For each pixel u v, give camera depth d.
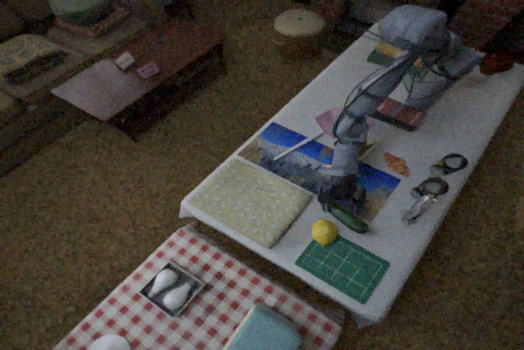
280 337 0.619
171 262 0.821
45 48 1.657
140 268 0.851
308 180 0.979
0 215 1.703
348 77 1.226
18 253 1.586
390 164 0.976
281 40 2.109
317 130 1.088
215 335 0.758
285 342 0.614
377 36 1.353
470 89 1.175
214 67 2.100
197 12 2.677
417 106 1.069
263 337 0.619
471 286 1.446
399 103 1.080
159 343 0.752
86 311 1.432
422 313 1.393
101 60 1.769
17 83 1.642
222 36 1.860
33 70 1.658
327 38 2.436
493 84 1.186
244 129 1.979
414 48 0.568
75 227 1.651
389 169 0.996
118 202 1.726
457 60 0.838
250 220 0.885
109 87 1.651
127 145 1.935
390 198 0.942
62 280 1.511
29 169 1.857
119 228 1.641
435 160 1.010
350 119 0.726
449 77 0.875
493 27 1.930
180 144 1.930
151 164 1.854
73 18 1.708
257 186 0.949
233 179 0.958
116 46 1.862
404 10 0.559
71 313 1.434
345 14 2.233
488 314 1.384
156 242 1.599
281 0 2.750
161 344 0.751
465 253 1.536
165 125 2.020
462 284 1.453
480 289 1.439
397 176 0.982
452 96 1.158
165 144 1.929
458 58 0.835
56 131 1.914
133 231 1.635
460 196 1.693
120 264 1.547
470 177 1.756
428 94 0.994
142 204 1.716
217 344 0.748
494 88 1.175
